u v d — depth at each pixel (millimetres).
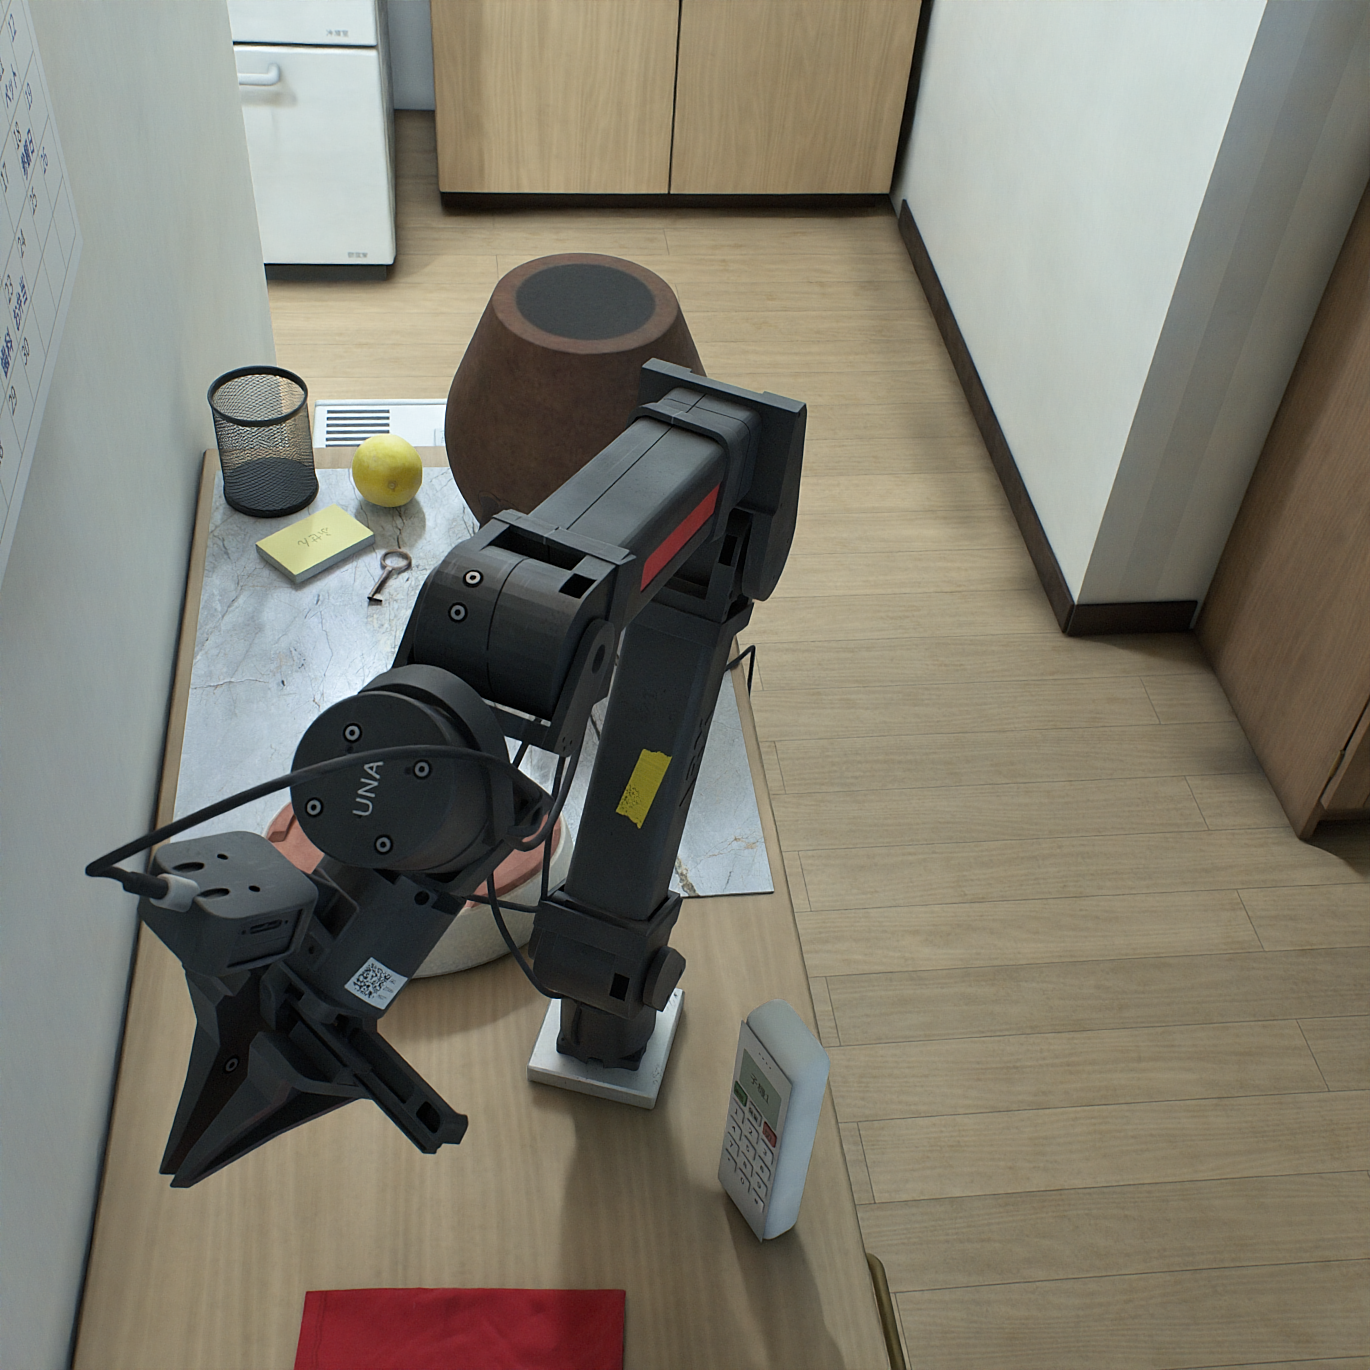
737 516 880
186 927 586
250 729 1263
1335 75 2148
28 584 891
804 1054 888
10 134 860
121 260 1187
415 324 3296
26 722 876
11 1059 831
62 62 1041
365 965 650
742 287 3481
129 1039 1071
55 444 964
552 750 655
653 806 934
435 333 3279
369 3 2982
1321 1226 2052
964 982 2264
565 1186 1018
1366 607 2284
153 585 1246
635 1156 1035
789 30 3383
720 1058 1089
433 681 609
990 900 2368
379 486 1419
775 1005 909
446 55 3331
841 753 2550
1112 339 2554
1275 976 2311
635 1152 1037
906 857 2413
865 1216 2013
